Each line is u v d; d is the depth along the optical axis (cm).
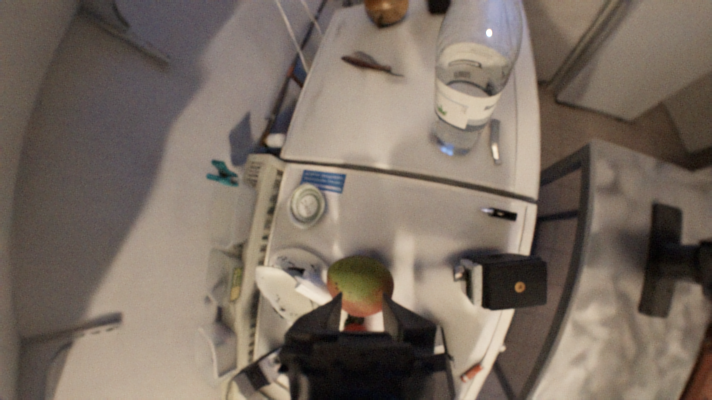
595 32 41.9
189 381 36.1
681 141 45.0
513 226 28.4
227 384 43.4
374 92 40.3
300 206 43.1
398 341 10.6
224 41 30.4
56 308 13.0
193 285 38.2
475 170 31.7
